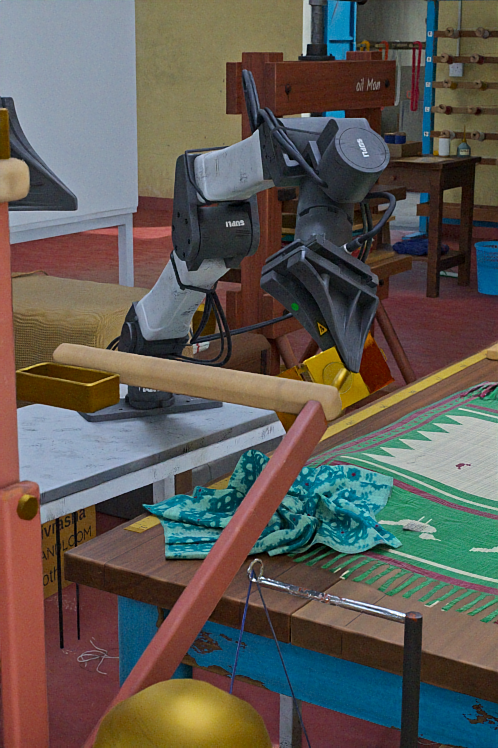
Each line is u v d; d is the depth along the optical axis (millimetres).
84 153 3910
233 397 574
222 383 573
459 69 8890
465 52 8880
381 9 16024
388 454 1716
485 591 1290
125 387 1938
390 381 1265
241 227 1541
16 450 397
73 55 3809
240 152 1420
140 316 1730
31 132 3708
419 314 6535
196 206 1516
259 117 1338
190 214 1513
